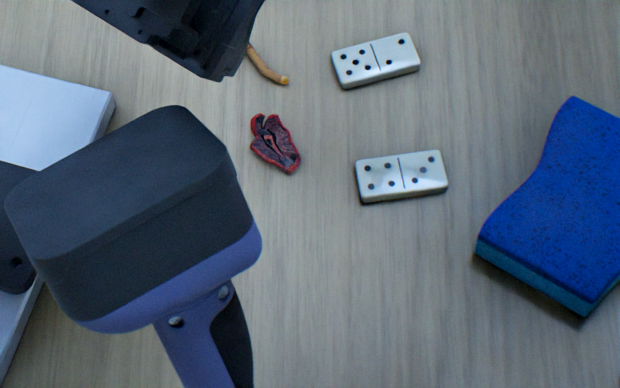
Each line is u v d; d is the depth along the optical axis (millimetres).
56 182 458
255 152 679
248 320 635
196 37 529
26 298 647
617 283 611
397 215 651
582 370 592
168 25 523
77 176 455
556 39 688
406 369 608
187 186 416
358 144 676
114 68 731
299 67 709
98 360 639
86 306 421
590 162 618
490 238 607
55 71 738
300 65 709
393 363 610
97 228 416
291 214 662
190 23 539
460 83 685
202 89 713
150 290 426
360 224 652
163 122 464
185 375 473
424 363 608
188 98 711
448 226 642
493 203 645
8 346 636
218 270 432
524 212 611
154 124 466
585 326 603
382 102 687
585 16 692
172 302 431
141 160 445
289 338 627
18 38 755
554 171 619
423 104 682
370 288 633
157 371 630
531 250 600
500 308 615
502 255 609
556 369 595
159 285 426
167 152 442
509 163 655
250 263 437
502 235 607
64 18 757
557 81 675
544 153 626
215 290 459
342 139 680
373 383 607
